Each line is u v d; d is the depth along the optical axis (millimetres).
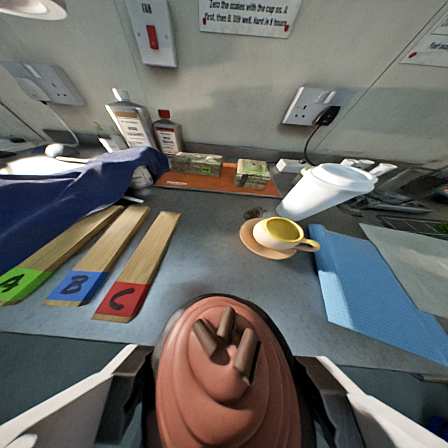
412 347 128
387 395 571
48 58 310
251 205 287
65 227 206
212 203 283
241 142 460
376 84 302
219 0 225
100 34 271
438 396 579
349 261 195
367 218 279
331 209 295
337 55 269
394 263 198
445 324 145
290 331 131
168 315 134
